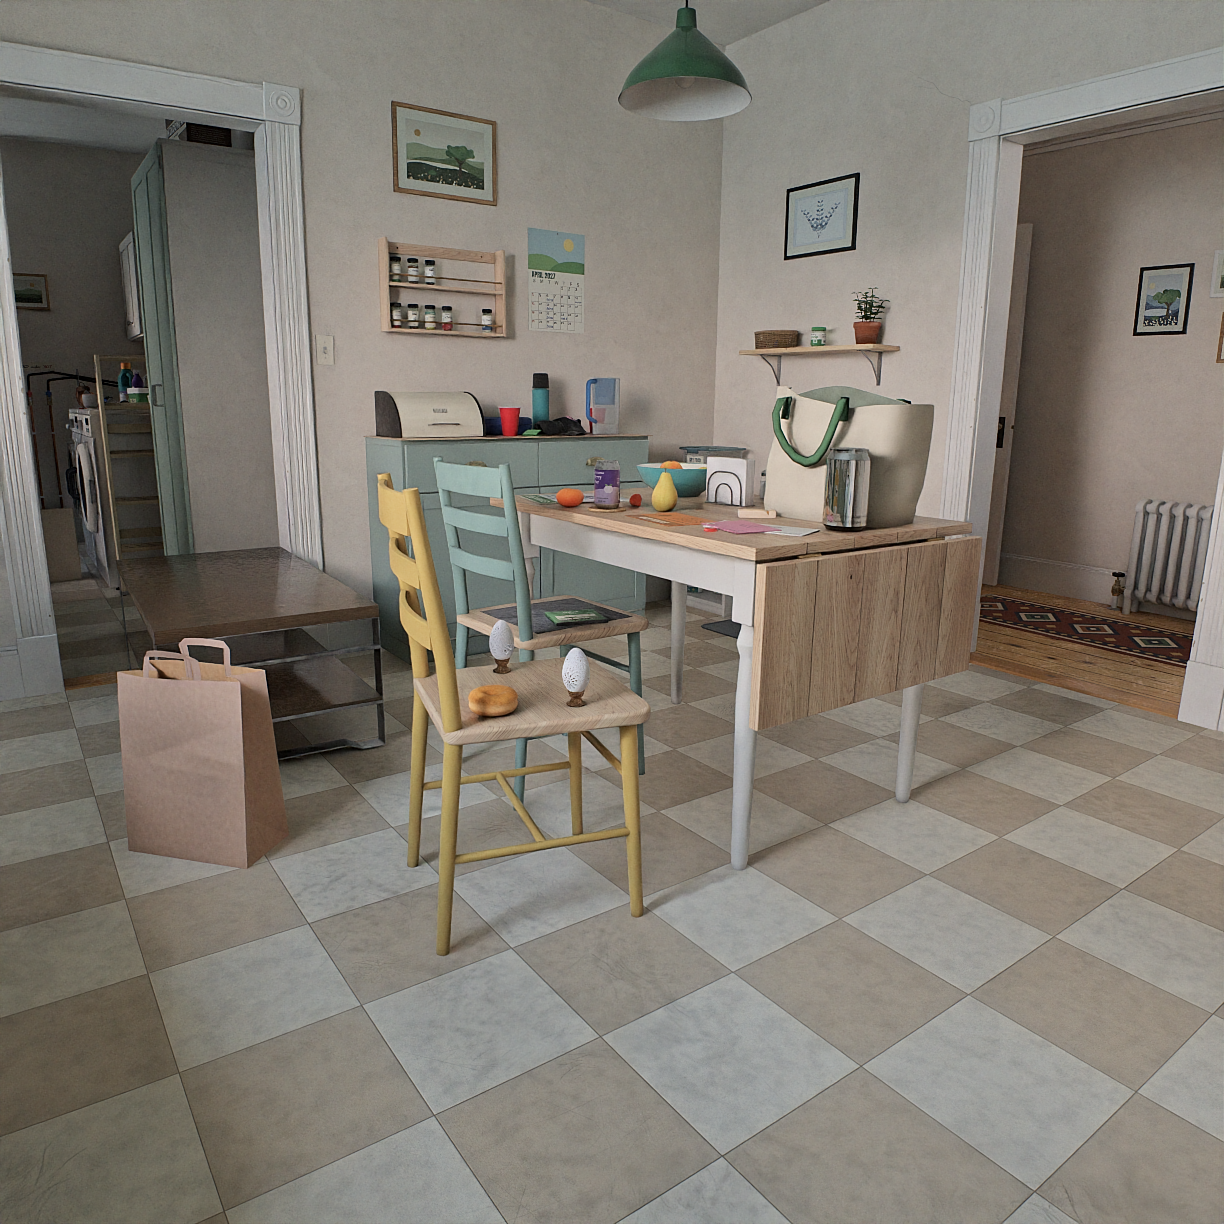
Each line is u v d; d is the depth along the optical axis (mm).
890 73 3522
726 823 2190
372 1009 1493
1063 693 3209
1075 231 4584
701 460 4326
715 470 2440
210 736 1906
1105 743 2726
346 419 3525
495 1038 1430
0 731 2704
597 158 3950
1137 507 4355
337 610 2477
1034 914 1793
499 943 1688
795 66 3909
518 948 1674
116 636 3828
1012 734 2800
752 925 1757
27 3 2639
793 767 2534
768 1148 1215
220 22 2970
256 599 2587
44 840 2036
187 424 3793
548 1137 1231
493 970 1606
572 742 2039
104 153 5957
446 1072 1352
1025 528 5052
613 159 4000
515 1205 1120
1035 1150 1204
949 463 3540
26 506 2917
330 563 3604
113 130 5534
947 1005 1516
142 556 4775
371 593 3734
